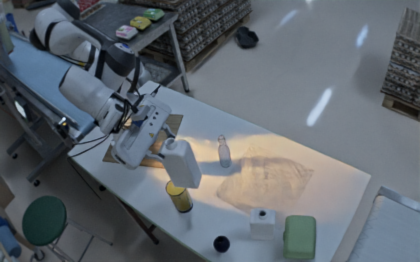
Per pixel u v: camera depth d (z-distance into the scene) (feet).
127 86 3.564
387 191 3.296
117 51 2.334
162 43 9.705
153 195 3.795
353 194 3.446
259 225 2.913
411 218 2.991
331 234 3.164
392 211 3.106
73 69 2.178
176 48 8.008
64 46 2.587
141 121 2.362
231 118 4.513
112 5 8.441
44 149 7.902
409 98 7.280
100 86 2.251
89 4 7.953
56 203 4.965
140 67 3.700
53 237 4.512
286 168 3.821
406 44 6.273
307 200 3.490
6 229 4.305
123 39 6.860
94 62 2.414
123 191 3.882
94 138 4.590
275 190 3.635
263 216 2.852
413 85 6.872
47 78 5.868
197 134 4.386
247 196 3.630
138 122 2.325
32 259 5.725
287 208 3.455
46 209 4.894
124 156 2.221
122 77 2.474
